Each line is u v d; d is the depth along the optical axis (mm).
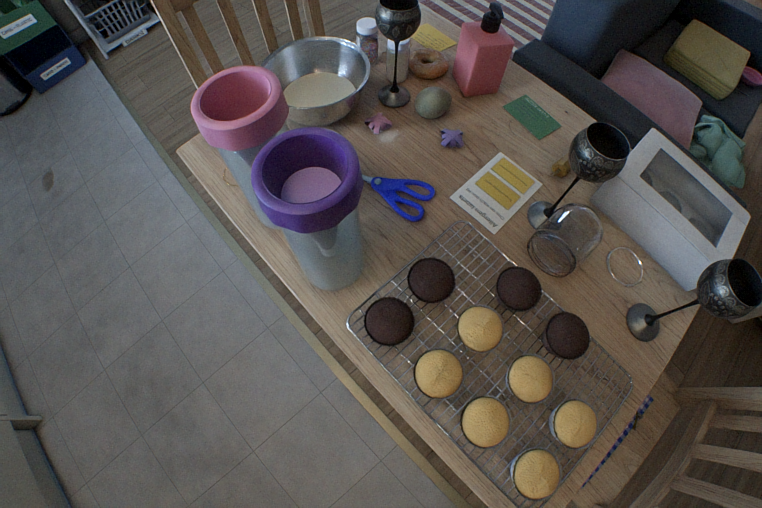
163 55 1847
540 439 465
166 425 1141
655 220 516
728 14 1244
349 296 540
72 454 1084
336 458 1118
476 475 449
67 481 1047
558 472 403
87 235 1410
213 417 1158
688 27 1241
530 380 439
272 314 1293
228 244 1391
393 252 567
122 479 1065
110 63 1849
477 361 506
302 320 1286
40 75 1700
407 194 606
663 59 1254
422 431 471
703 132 1010
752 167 1605
